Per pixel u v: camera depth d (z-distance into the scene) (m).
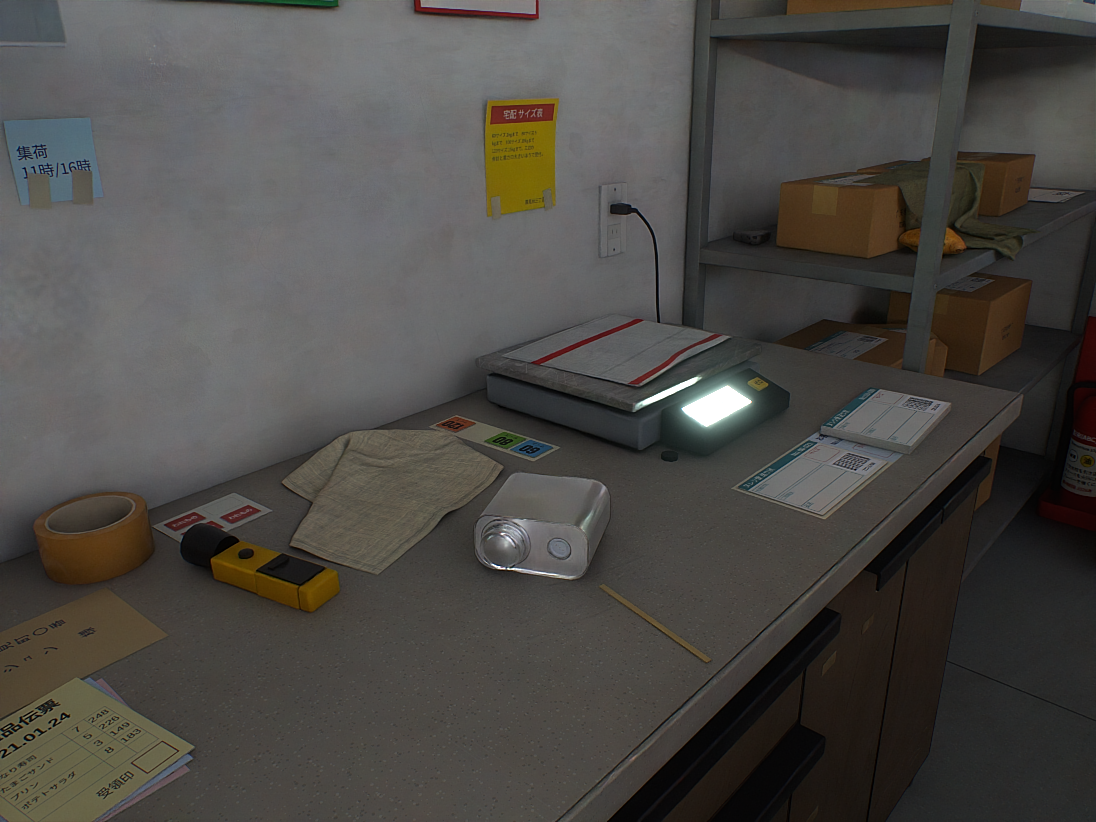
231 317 0.981
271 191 0.982
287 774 0.586
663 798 0.652
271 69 0.948
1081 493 2.439
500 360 1.205
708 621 0.745
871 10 1.307
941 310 2.145
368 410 1.162
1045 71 2.396
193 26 0.875
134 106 0.851
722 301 1.806
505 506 0.825
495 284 1.288
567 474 1.027
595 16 1.316
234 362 0.996
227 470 1.022
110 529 0.813
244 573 0.790
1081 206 2.072
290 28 0.954
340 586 0.805
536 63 1.246
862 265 1.462
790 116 1.841
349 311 1.101
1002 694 1.796
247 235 0.972
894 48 2.158
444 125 1.146
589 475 1.023
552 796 0.565
